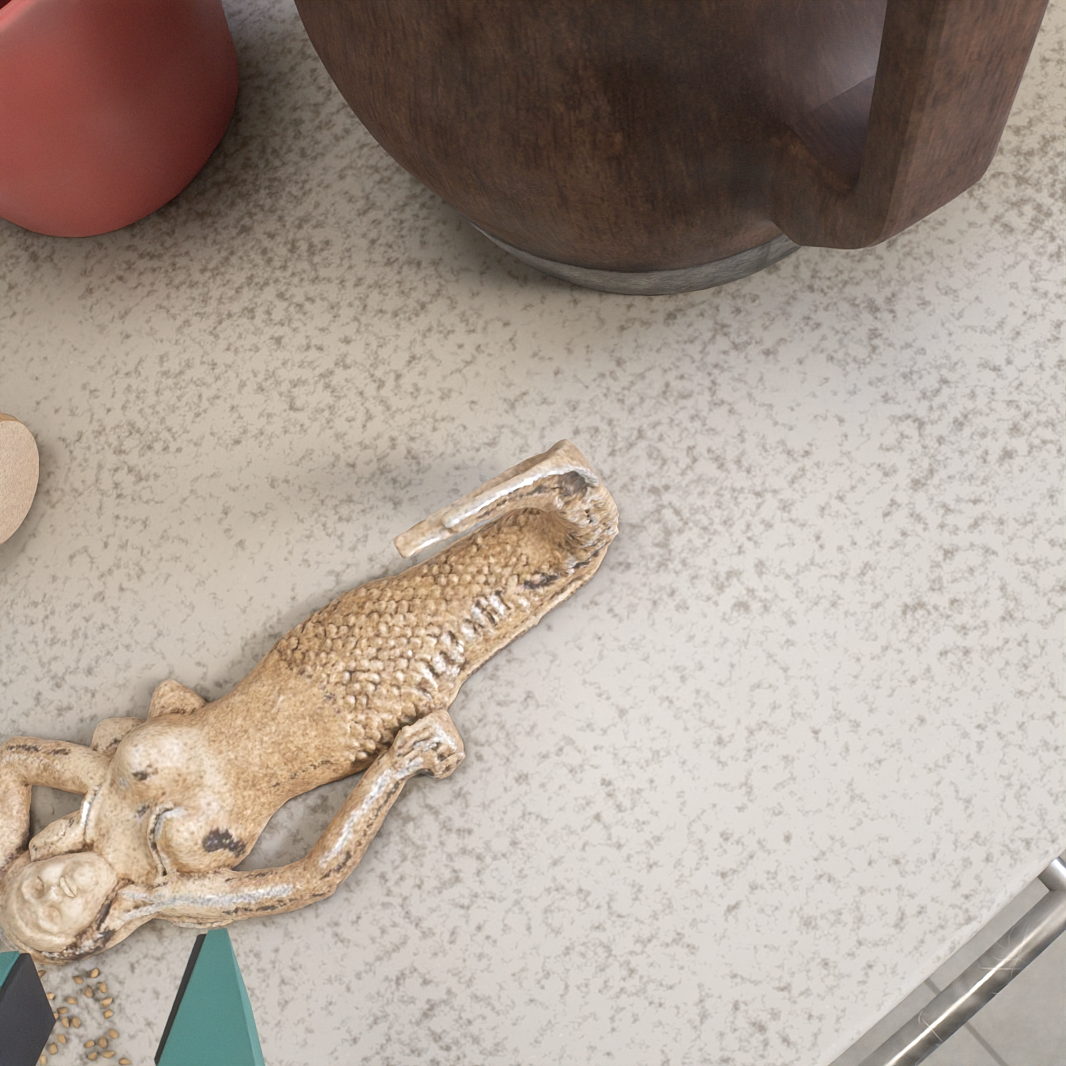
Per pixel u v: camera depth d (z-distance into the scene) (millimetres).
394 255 294
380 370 288
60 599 288
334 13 203
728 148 201
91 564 289
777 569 262
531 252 260
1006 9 136
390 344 289
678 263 251
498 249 290
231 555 284
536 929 253
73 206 286
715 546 265
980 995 314
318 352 292
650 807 255
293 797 268
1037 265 266
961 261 269
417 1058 251
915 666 252
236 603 281
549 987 250
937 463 261
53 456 299
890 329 269
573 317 283
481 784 262
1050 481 256
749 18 181
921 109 150
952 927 239
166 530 288
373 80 209
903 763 248
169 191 303
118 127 264
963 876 241
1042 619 250
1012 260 267
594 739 261
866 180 178
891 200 175
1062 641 248
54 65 231
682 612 263
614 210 217
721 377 274
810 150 194
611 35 180
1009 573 253
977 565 255
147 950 266
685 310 279
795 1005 241
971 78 149
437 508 278
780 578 261
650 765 257
